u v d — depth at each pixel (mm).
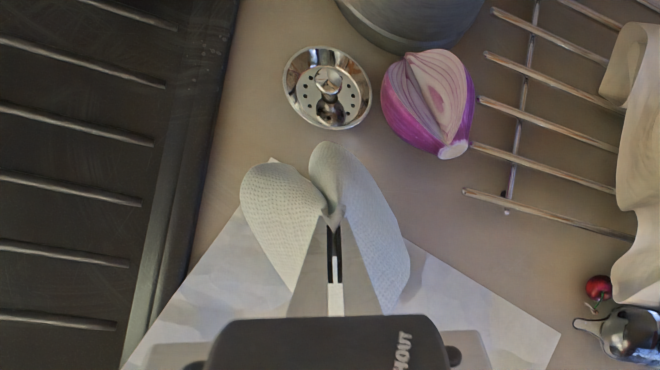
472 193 320
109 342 252
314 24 301
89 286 249
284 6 294
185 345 83
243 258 280
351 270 145
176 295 260
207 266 270
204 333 268
